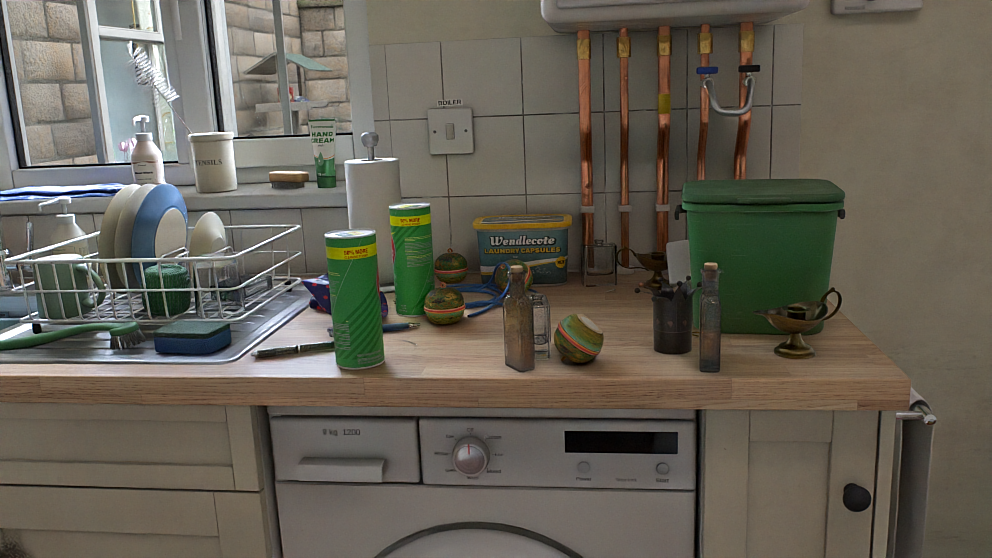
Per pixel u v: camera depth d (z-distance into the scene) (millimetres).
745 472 1073
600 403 1036
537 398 1046
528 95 1569
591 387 1033
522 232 1495
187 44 1818
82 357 1201
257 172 1883
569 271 1629
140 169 1726
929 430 1106
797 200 1107
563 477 1136
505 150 1598
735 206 1128
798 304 1112
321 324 1331
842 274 1572
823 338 1147
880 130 1507
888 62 1481
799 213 1117
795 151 1528
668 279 1531
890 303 1572
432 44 1572
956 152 1498
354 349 1095
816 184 1199
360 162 1496
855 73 1492
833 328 1191
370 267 1085
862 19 1471
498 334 1234
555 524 1157
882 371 1010
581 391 1036
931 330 1573
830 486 1062
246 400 1100
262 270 1717
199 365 1150
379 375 1077
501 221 1532
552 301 1411
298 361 1149
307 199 1657
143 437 1188
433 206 1640
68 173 1945
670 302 1093
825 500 1075
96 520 1221
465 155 1610
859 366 1031
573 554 1172
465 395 1058
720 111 1378
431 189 1633
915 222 1534
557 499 1148
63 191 1794
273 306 1476
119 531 1219
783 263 1141
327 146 1713
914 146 1506
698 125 1541
